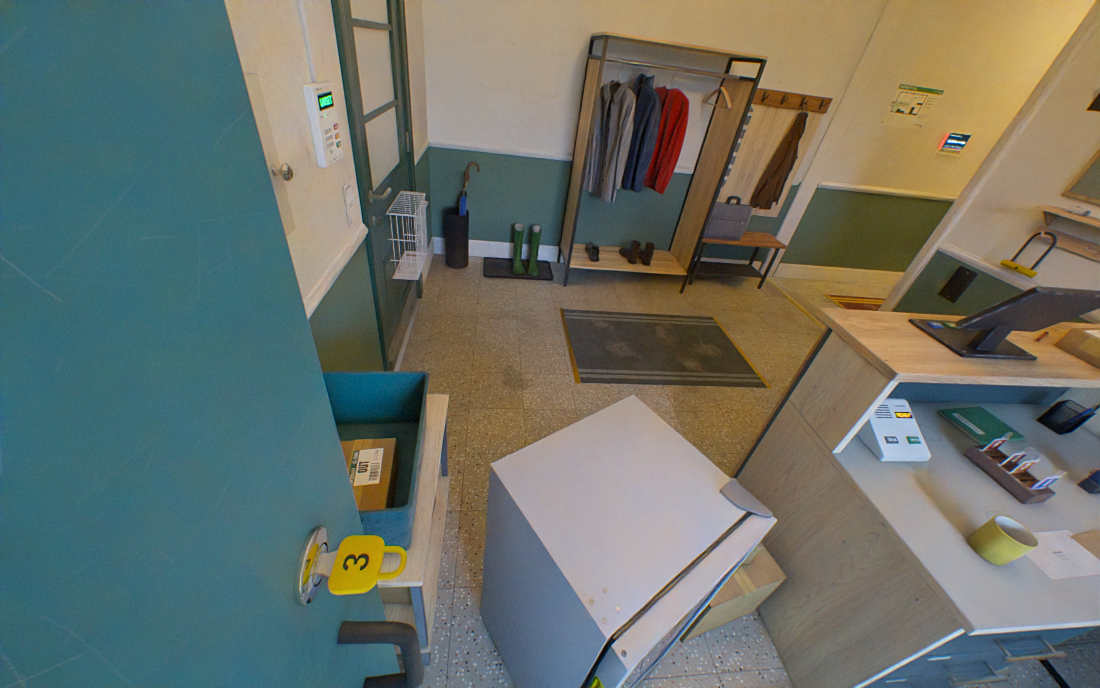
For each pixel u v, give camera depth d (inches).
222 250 4.40
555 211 141.55
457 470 73.77
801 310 143.24
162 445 3.70
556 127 125.96
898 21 116.97
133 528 3.42
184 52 3.75
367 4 65.16
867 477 46.18
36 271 2.60
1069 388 60.45
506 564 39.93
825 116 131.20
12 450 2.51
